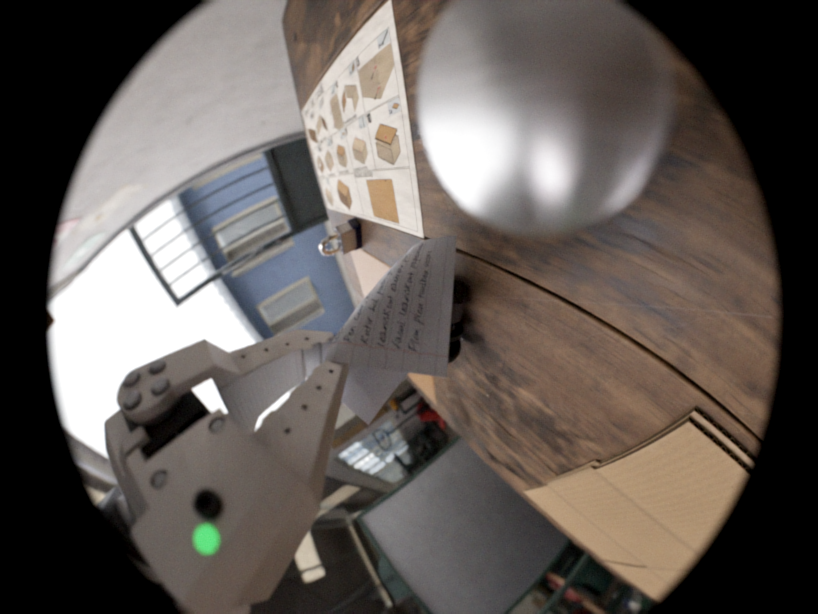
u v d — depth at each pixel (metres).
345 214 0.276
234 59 0.142
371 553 5.000
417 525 0.971
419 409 3.221
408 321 0.094
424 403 3.338
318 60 0.123
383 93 0.102
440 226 0.138
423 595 0.633
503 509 0.961
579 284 0.079
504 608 0.495
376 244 0.240
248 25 0.088
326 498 3.907
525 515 0.898
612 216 0.053
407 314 0.095
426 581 0.699
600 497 0.100
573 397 0.107
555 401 0.122
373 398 0.107
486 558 0.757
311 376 0.071
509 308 0.124
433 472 1.219
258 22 0.092
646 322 0.056
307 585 2.256
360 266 0.333
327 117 0.173
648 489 0.060
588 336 0.085
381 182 0.165
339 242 0.258
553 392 0.121
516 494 1.011
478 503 1.022
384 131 0.125
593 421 0.098
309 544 3.426
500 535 0.845
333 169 0.231
